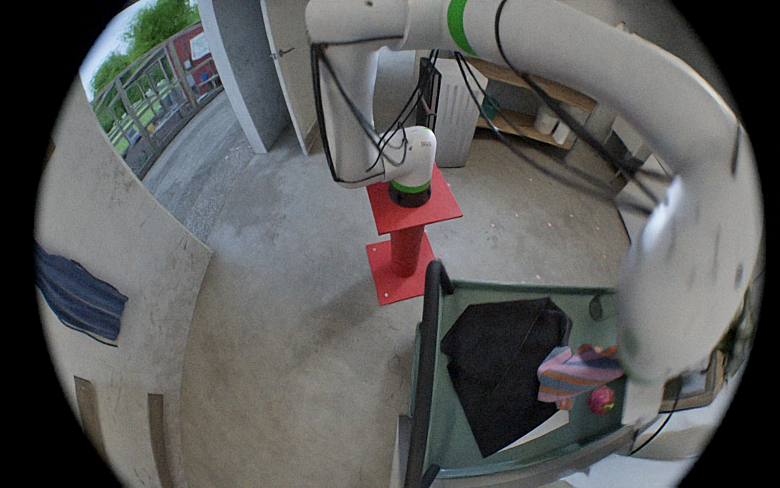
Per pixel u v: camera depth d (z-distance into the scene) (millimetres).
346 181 552
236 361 1060
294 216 1574
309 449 848
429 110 1313
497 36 155
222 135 2275
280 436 866
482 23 156
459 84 1143
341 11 158
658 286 54
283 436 869
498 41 160
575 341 443
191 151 2188
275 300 1270
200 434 739
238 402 931
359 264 1399
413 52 3761
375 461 840
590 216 1638
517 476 304
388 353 1149
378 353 1148
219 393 935
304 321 1218
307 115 1744
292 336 1171
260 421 895
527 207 1645
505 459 316
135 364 537
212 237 1485
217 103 3029
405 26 202
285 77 1224
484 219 1575
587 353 337
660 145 78
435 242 1479
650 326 55
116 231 514
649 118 74
